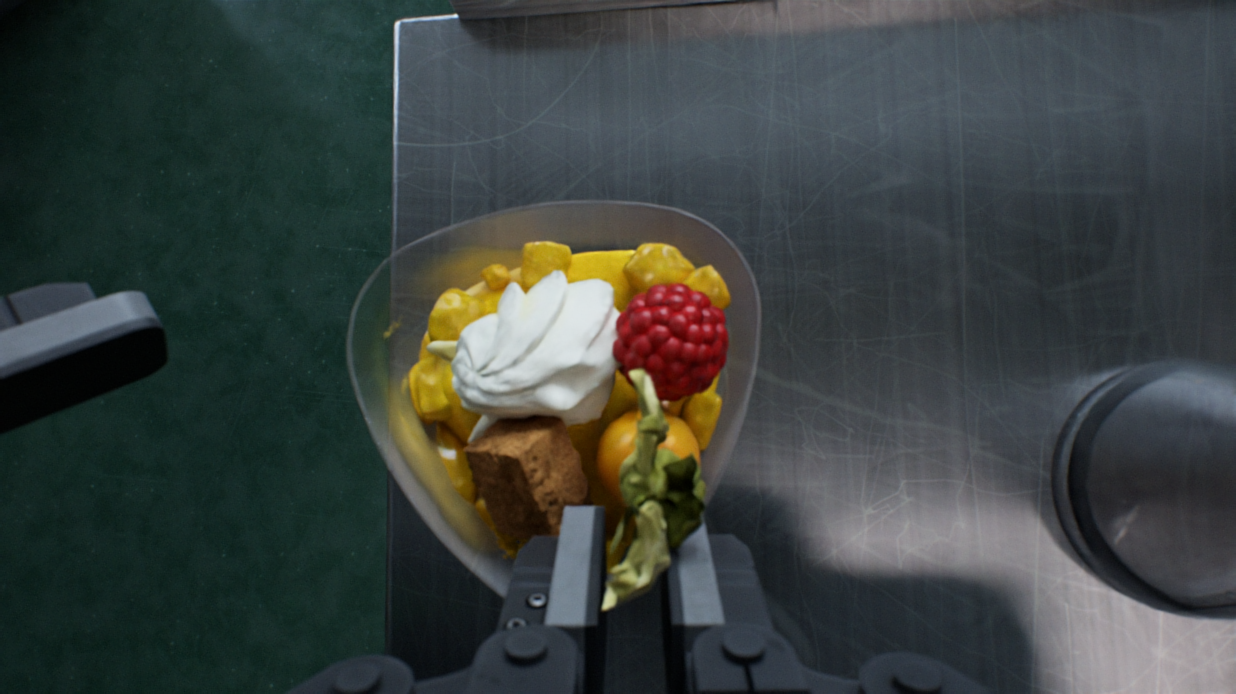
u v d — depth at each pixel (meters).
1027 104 0.212
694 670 0.092
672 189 0.218
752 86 0.220
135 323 0.125
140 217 1.156
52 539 1.112
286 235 1.130
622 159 0.221
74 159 1.177
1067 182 0.208
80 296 0.126
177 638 1.078
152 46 1.186
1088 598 0.196
